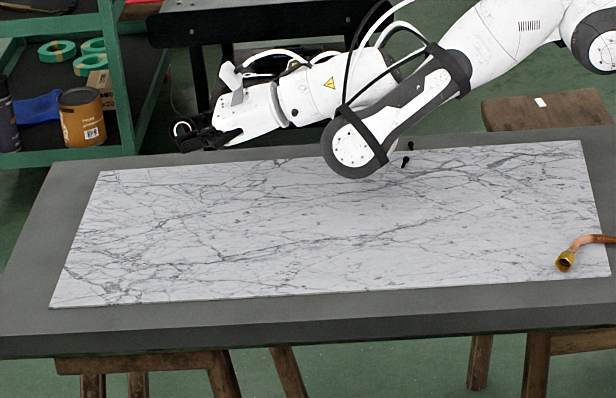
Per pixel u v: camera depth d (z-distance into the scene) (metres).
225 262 2.206
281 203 2.350
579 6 2.238
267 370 3.066
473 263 2.130
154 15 3.652
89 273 2.219
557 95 2.704
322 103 2.334
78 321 2.108
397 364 3.036
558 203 2.257
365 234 2.236
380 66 2.303
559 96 2.699
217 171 2.472
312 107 2.337
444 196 2.315
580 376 2.929
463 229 2.218
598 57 2.208
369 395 2.952
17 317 2.134
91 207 2.406
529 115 2.642
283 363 2.716
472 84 2.253
